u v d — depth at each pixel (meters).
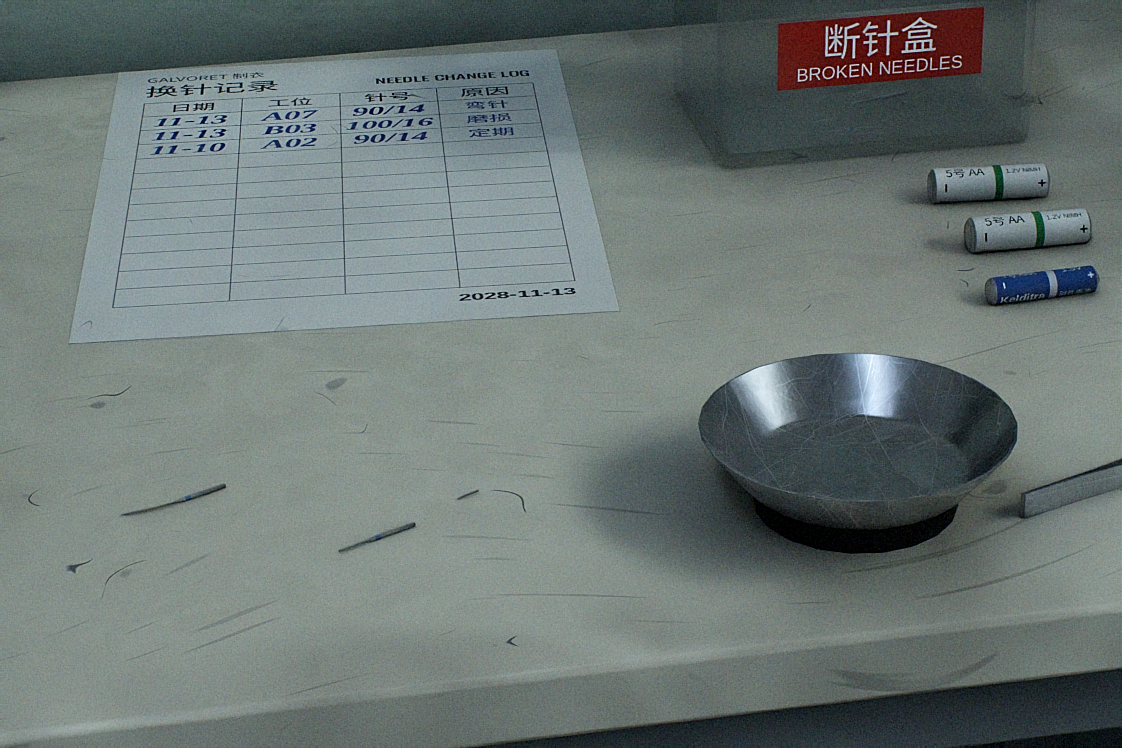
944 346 0.988
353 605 0.835
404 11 1.307
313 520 0.884
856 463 0.883
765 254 1.065
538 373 0.976
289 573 0.854
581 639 0.814
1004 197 1.105
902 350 0.986
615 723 0.811
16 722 0.782
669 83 1.241
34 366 0.992
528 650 0.809
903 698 0.856
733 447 0.885
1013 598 0.829
